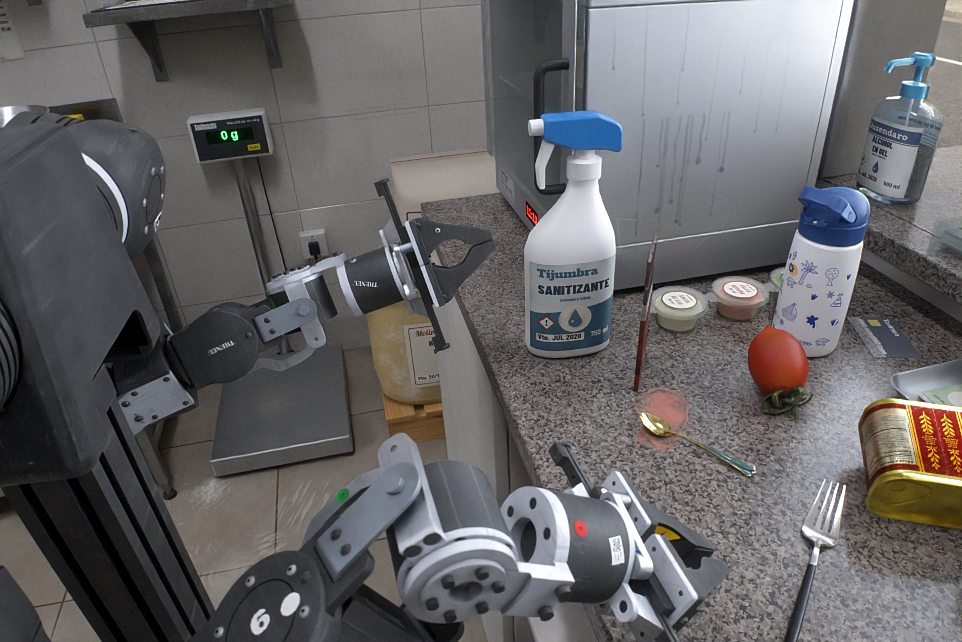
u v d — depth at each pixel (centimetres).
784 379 59.7
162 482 172.3
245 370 57.2
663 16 64.5
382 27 182.6
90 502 40.4
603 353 71.6
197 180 192.3
